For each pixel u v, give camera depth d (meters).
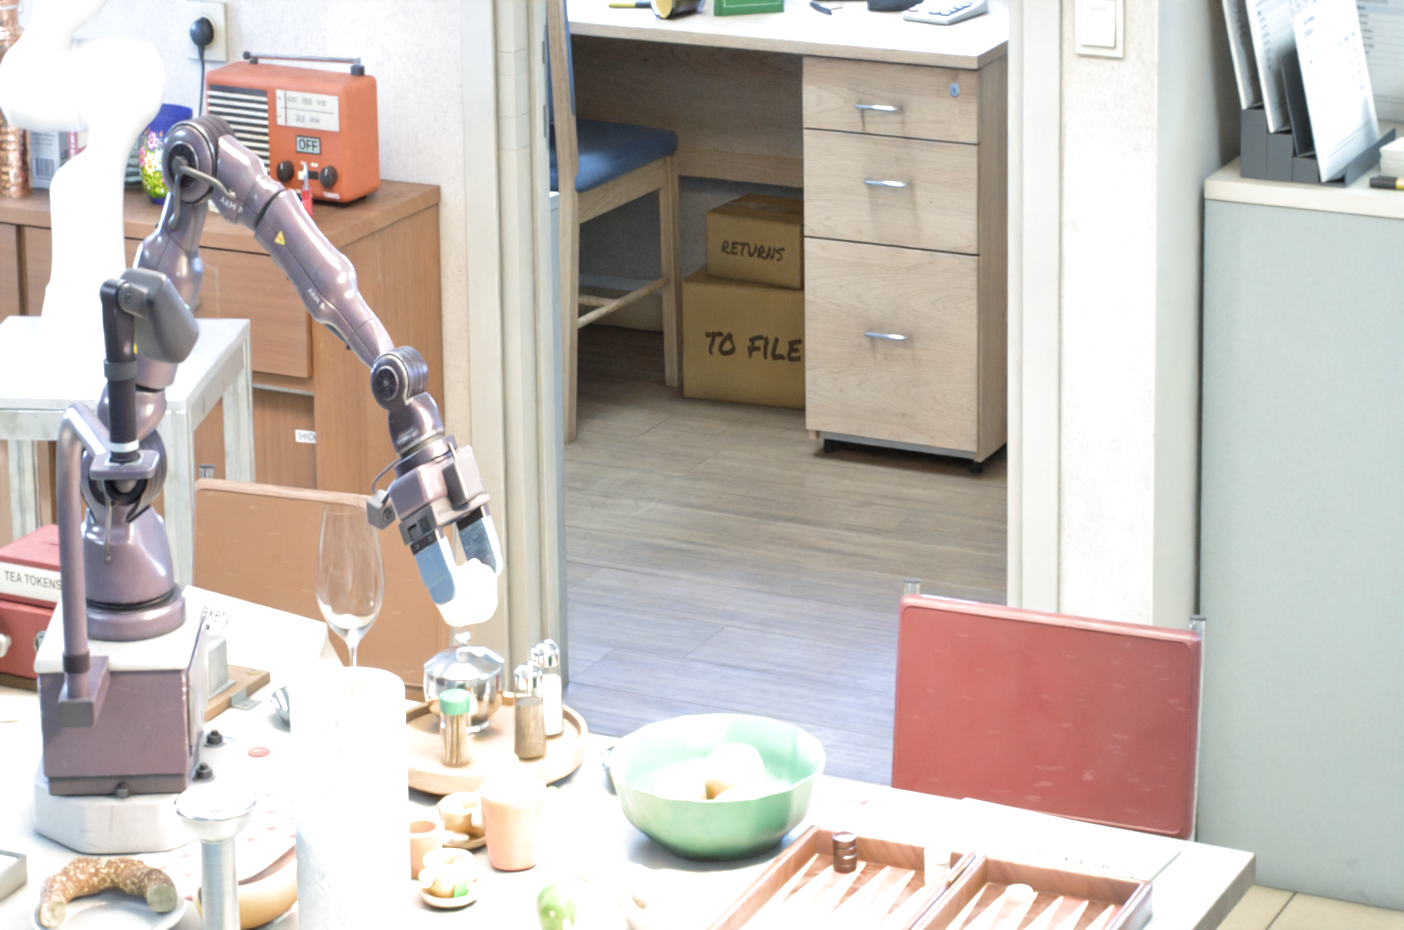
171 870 4.144
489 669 4.402
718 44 8.316
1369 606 6.050
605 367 9.127
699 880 4.092
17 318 6.079
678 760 4.289
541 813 4.120
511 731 4.426
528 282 6.509
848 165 8.250
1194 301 6.103
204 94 6.710
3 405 5.681
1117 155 5.920
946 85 8.106
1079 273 5.986
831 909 3.990
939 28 8.300
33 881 4.128
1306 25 5.993
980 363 8.208
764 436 8.584
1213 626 6.184
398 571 5.044
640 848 4.176
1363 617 6.058
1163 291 5.965
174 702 4.169
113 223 5.796
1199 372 6.151
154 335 3.713
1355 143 6.125
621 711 7.030
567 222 8.503
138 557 4.192
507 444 6.550
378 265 6.339
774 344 8.763
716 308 8.800
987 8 8.443
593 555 7.851
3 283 6.466
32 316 6.449
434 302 6.514
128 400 3.702
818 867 4.092
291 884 4.009
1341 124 6.077
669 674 7.201
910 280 8.229
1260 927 6.078
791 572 7.724
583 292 9.474
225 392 6.030
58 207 5.782
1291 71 6.026
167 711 4.171
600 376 9.058
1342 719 6.106
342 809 3.846
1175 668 4.511
